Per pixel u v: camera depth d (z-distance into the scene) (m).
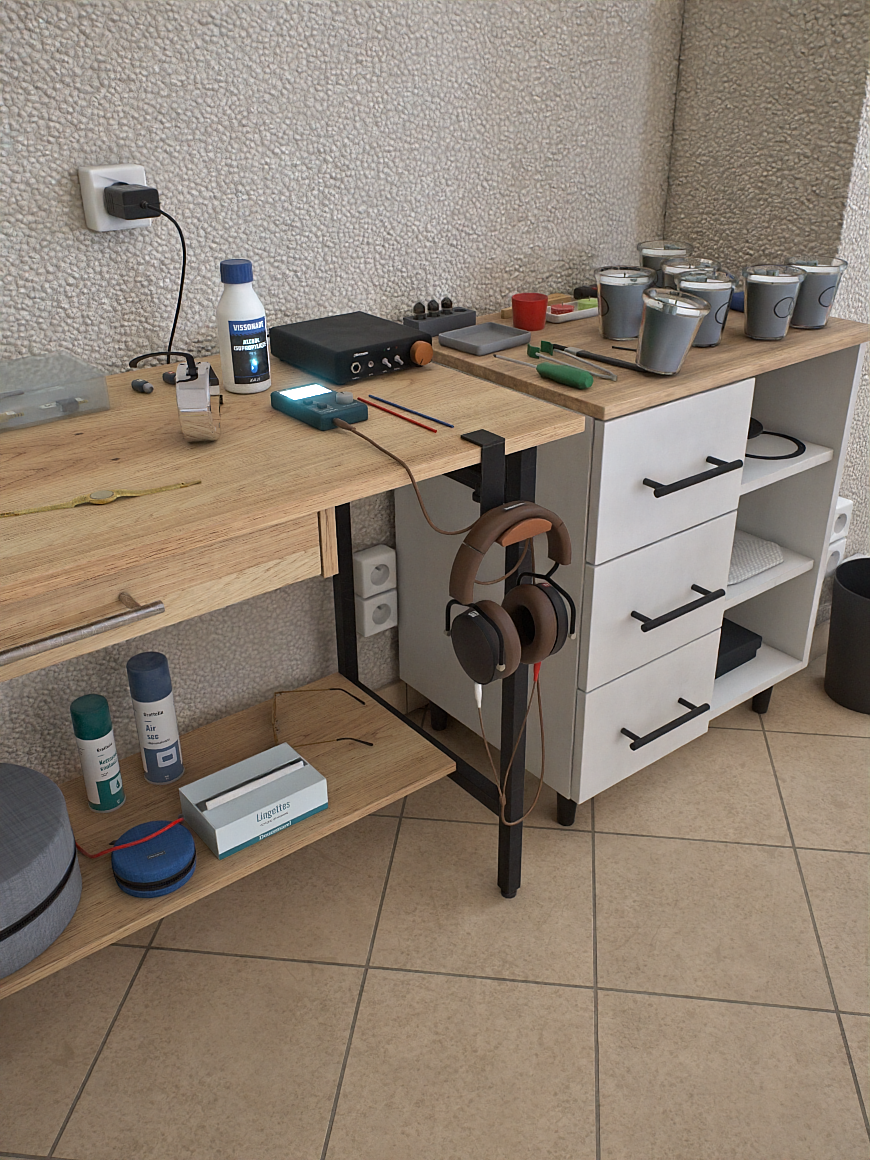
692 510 1.482
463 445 1.118
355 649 1.737
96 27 1.229
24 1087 1.284
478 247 1.687
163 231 1.362
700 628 1.608
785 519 1.836
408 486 1.685
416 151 1.552
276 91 1.388
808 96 1.643
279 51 1.371
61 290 1.310
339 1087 1.277
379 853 1.635
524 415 1.203
